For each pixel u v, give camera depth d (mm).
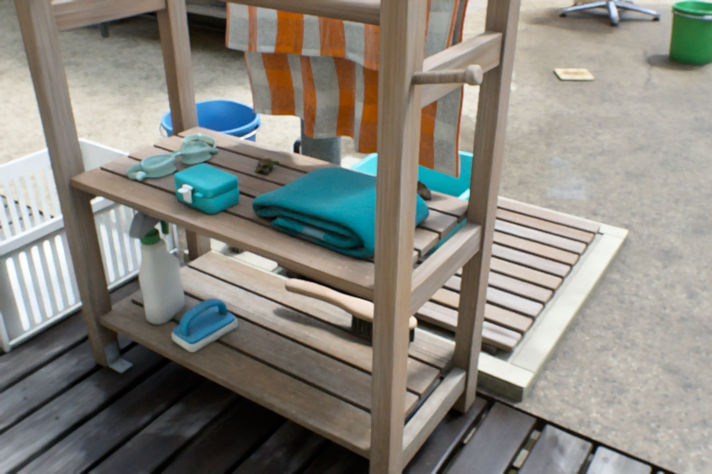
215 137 1385
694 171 2304
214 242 1796
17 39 3751
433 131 1134
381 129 798
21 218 1980
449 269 1041
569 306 1560
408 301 930
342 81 1216
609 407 1336
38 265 1740
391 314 908
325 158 1893
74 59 3419
